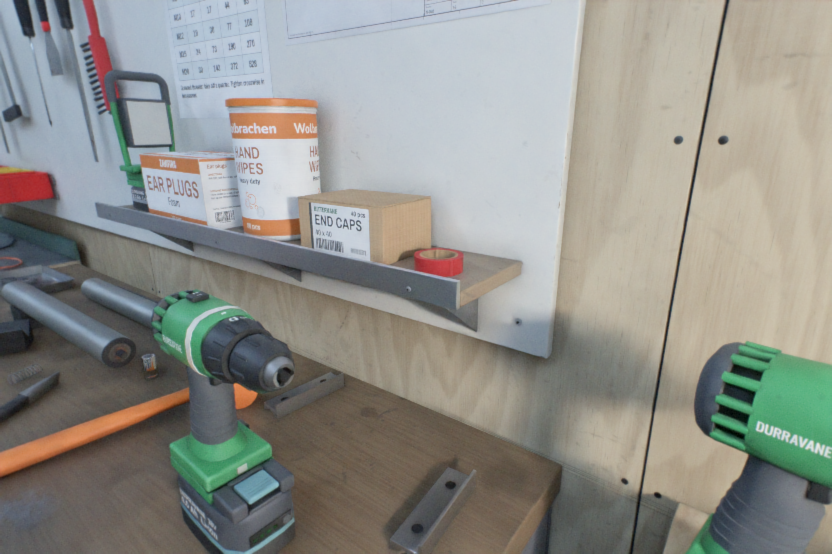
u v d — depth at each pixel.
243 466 0.461
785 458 0.297
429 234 0.619
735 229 0.453
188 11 0.852
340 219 0.572
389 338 0.773
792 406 0.290
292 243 0.662
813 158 0.409
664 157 0.474
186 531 0.490
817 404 0.283
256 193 0.653
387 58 0.621
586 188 0.526
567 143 0.512
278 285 0.926
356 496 0.533
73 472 0.576
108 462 0.592
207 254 1.023
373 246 0.553
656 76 0.462
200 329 0.397
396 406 0.702
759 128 0.425
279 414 0.674
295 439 0.630
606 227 0.523
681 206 0.475
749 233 0.448
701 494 0.533
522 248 0.569
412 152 0.633
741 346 0.330
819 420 0.281
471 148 0.578
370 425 0.658
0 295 1.177
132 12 0.964
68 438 0.598
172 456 0.484
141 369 0.815
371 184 0.691
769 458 0.306
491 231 0.589
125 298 1.019
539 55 0.504
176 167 0.752
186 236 0.757
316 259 0.577
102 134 1.184
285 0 0.705
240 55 0.797
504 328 0.612
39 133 1.433
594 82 0.496
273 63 0.754
